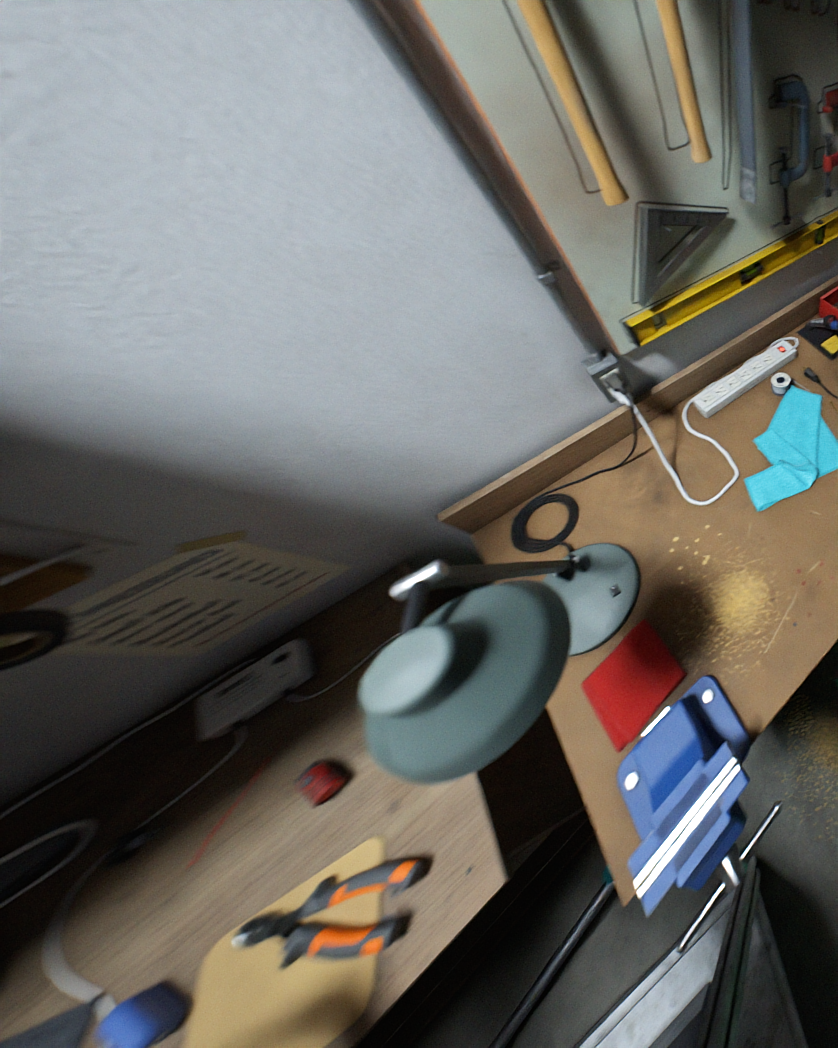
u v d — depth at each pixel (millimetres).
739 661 737
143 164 399
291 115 428
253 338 504
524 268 635
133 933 595
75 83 363
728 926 928
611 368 808
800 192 906
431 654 344
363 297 539
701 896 1205
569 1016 1111
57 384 447
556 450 868
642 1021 1014
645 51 561
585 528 864
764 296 1073
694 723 640
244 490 593
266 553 662
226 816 646
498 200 544
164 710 714
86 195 393
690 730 628
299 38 407
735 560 831
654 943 1165
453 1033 1104
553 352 754
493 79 483
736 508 892
